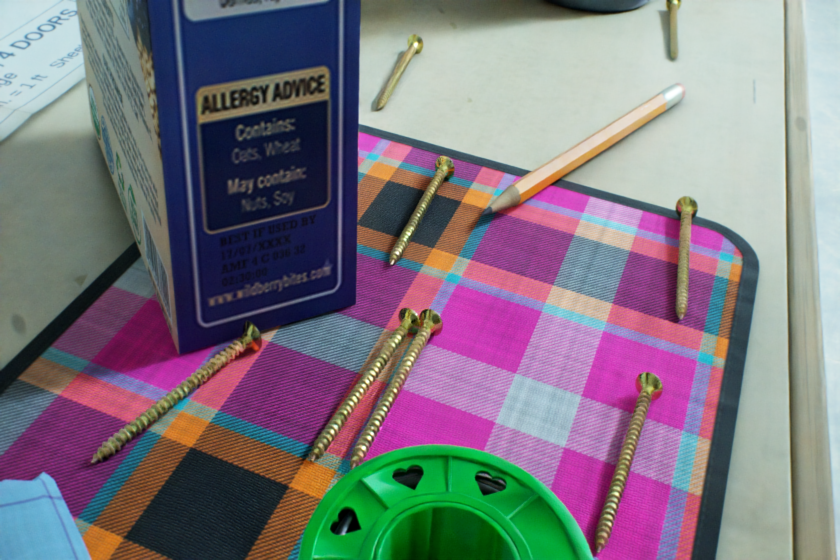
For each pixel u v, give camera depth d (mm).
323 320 318
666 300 335
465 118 433
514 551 197
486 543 205
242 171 283
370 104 438
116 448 270
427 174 390
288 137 285
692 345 318
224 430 279
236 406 287
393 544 203
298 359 303
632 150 418
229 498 261
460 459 216
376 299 328
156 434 277
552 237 361
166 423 280
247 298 303
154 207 294
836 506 1352
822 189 1983
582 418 290
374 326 317
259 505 260
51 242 348
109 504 258
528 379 302
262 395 291
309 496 263
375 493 207
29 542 218
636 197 390
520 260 349
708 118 443
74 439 274
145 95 275
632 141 424
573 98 452
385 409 283
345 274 316
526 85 460
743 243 364
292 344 309
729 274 349
